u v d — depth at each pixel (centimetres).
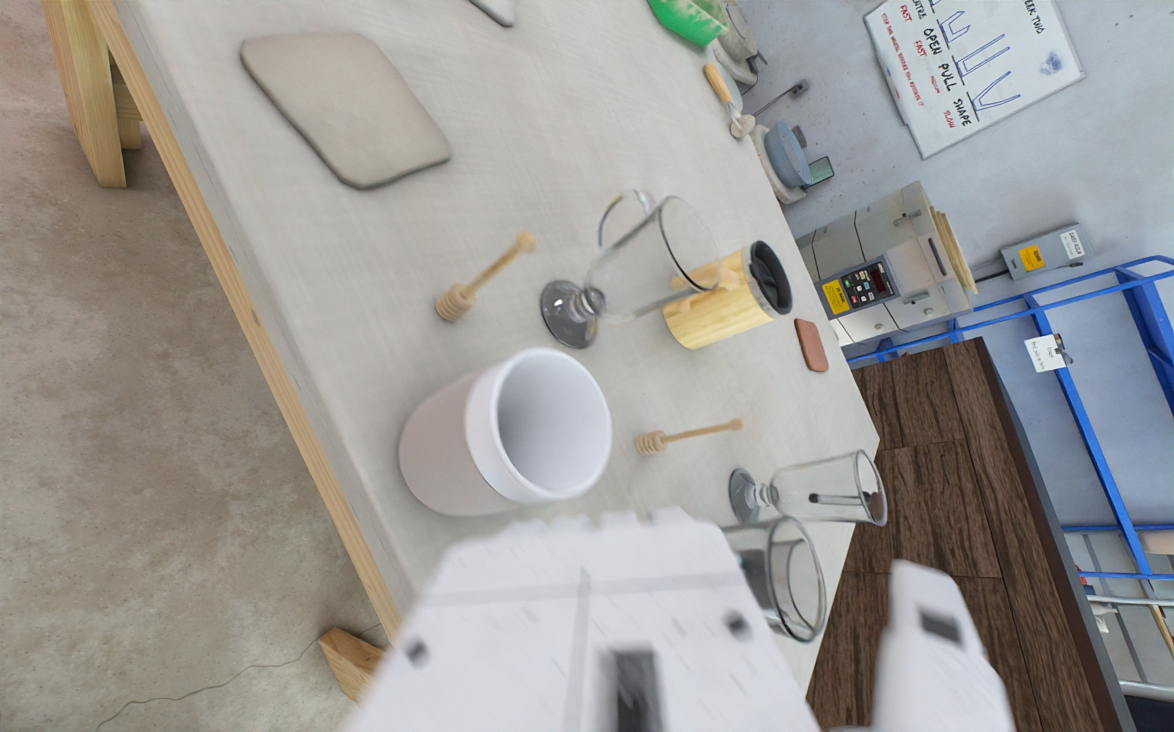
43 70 84.2
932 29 256.1
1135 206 230.4
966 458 145.4
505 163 40.9
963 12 246.4
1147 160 223.5
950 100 260.3
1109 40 219.7
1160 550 232.6
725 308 47.1
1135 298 235.5
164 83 25.7
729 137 89.5
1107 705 94.8
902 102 273.9
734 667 7.6
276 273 25.0
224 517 83.7
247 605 82.4
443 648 8.9
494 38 45.2
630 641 8.5
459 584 10.8
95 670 68.4
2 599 64.5
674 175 65.8
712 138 82.2
